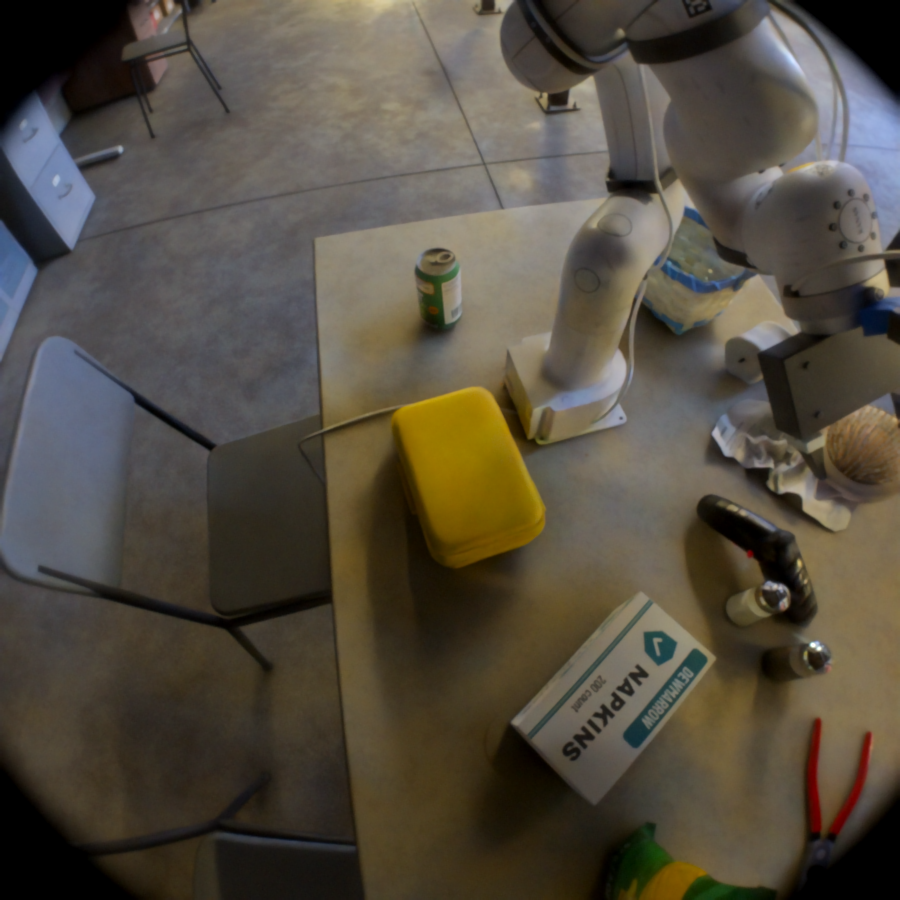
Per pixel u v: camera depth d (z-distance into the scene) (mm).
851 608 529
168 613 727
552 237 858
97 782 1063
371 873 426
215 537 907
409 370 721
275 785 1074
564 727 401
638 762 468
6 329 1822
